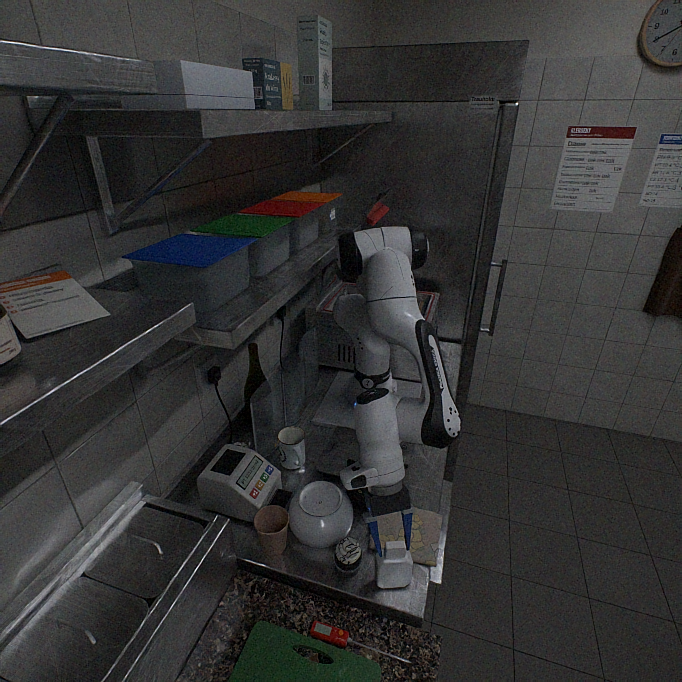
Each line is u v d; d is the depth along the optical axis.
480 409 2.899
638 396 2.569
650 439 2.635
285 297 0.884
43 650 0.673
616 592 1.795
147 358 0.922
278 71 0.955
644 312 2.354
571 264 2.362
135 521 0.885
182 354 0.873
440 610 1.729
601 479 2.347
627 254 2.255
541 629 1.666
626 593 1.791
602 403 2.658
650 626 1.677
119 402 0.889
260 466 1.088
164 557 0.813
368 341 1.317
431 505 1.106
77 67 0.420
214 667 0.800
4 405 0.423
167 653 0.744
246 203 1.252
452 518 2.122
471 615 1.712
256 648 0.819
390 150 1.635
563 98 2.049
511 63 1.402
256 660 0.801
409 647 0.830
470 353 1.904
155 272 0.921
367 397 0.853
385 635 0.849
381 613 0.897
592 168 2.134
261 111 0.684
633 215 2.170
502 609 1.733
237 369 1.348
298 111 0.813
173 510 0.916
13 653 0.669
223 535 0.880
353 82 1.571
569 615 1.713
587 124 2.064
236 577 0.955
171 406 1.057
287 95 1.013
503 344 2.690
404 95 1.538
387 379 1.395
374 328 0.916
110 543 0.839
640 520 2.112
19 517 0.713
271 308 0.828
